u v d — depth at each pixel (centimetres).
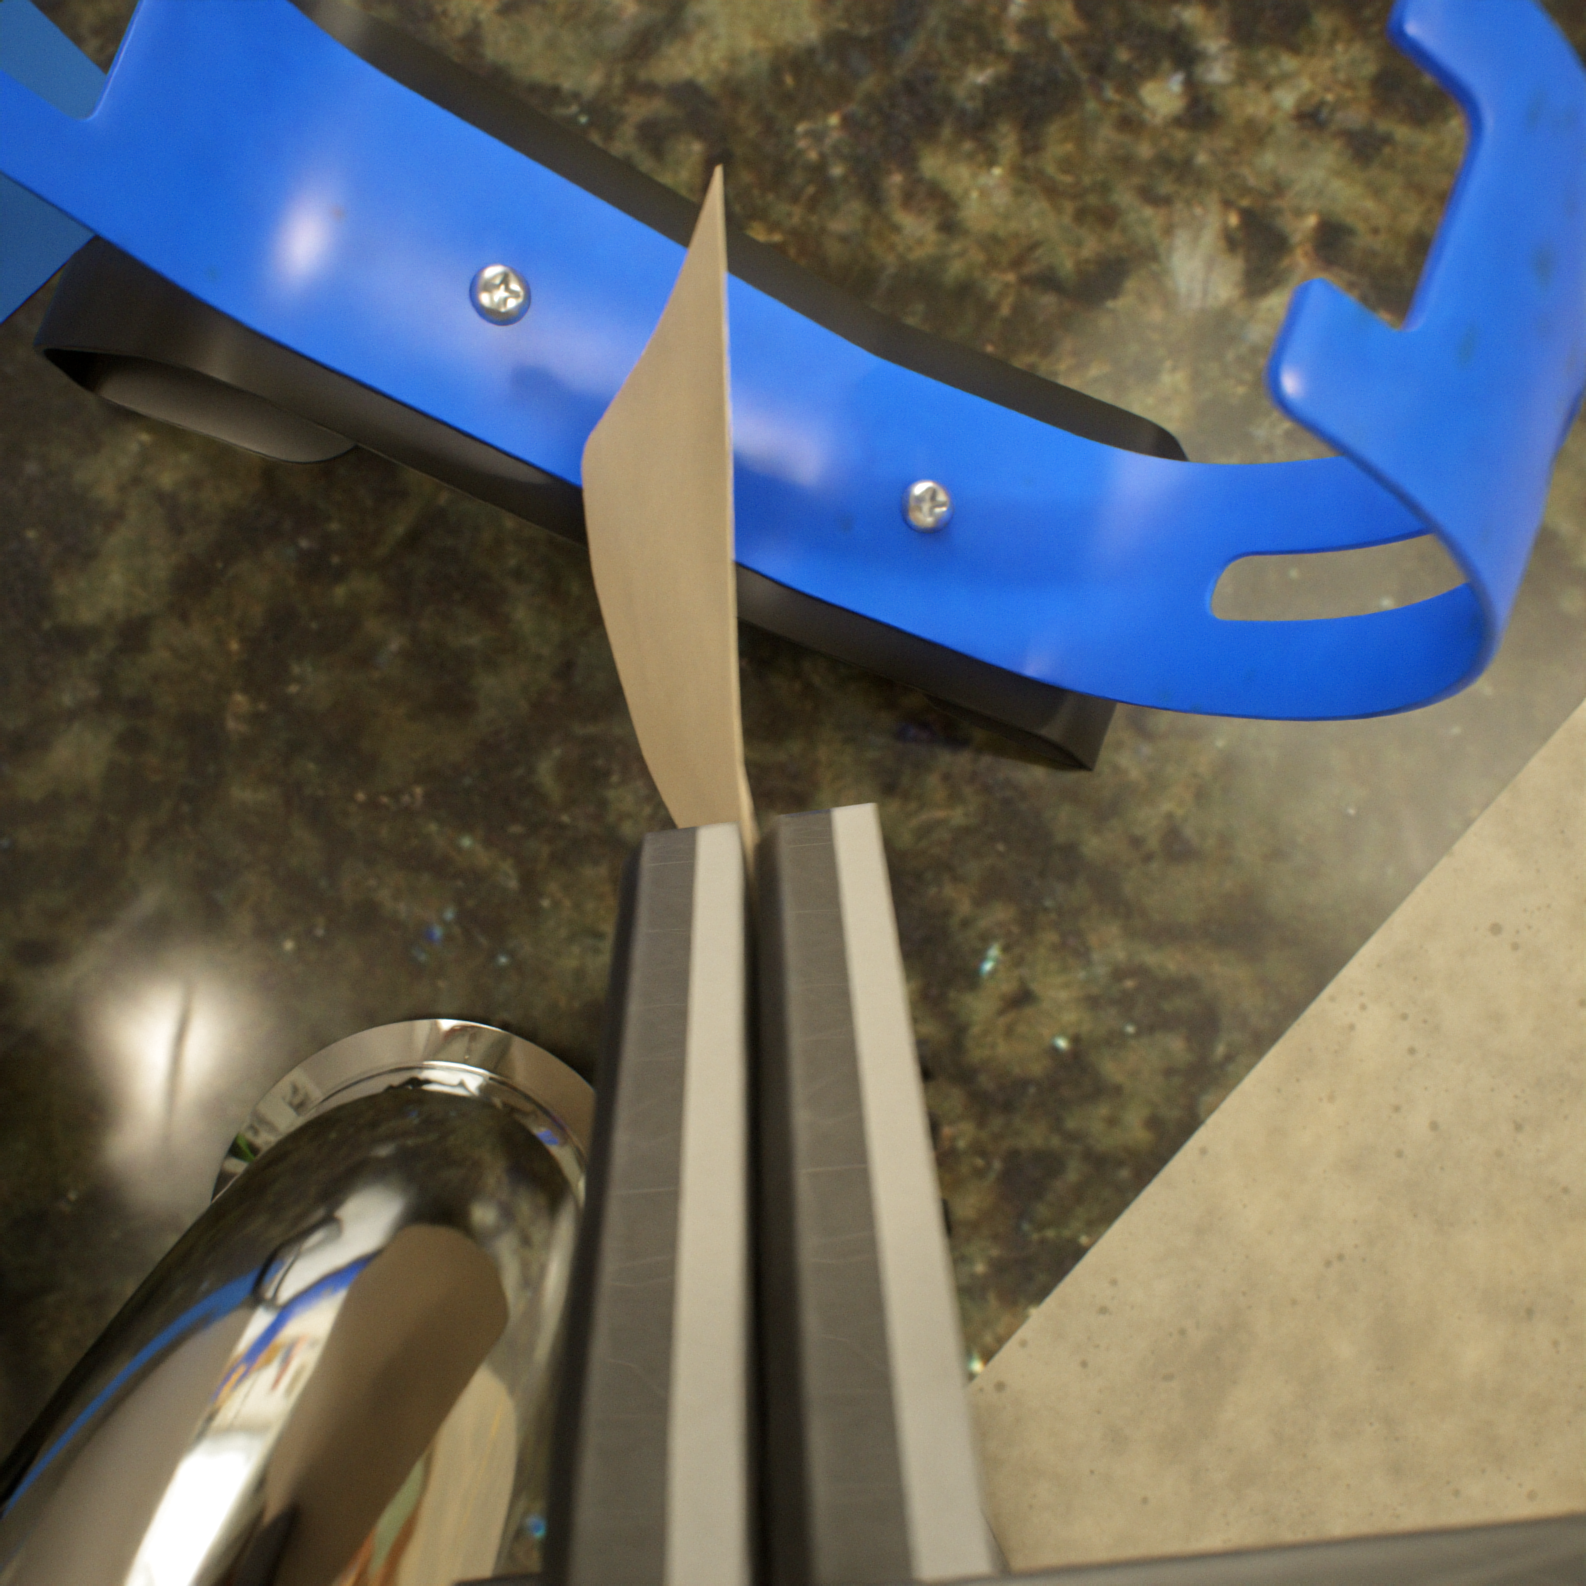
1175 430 22.0
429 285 17.3
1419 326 9.6
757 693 21.4
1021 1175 21.3
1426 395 9.7
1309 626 17.0
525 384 17.9
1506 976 99.4
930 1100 21.3
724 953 8.9
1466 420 10.0
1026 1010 21.4
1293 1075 98.0
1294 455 22.1
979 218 21.9
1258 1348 97.0
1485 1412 97.8
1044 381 20.1
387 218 17.1
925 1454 5.8
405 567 21.1
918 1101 7.5
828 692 21.4
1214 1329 96.9
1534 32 9.8
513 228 17.7
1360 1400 97.3
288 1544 12.3
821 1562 5.5
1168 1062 21.5
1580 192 10.5
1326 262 22.3
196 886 20.7
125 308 17.3
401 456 17.5
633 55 21.7
